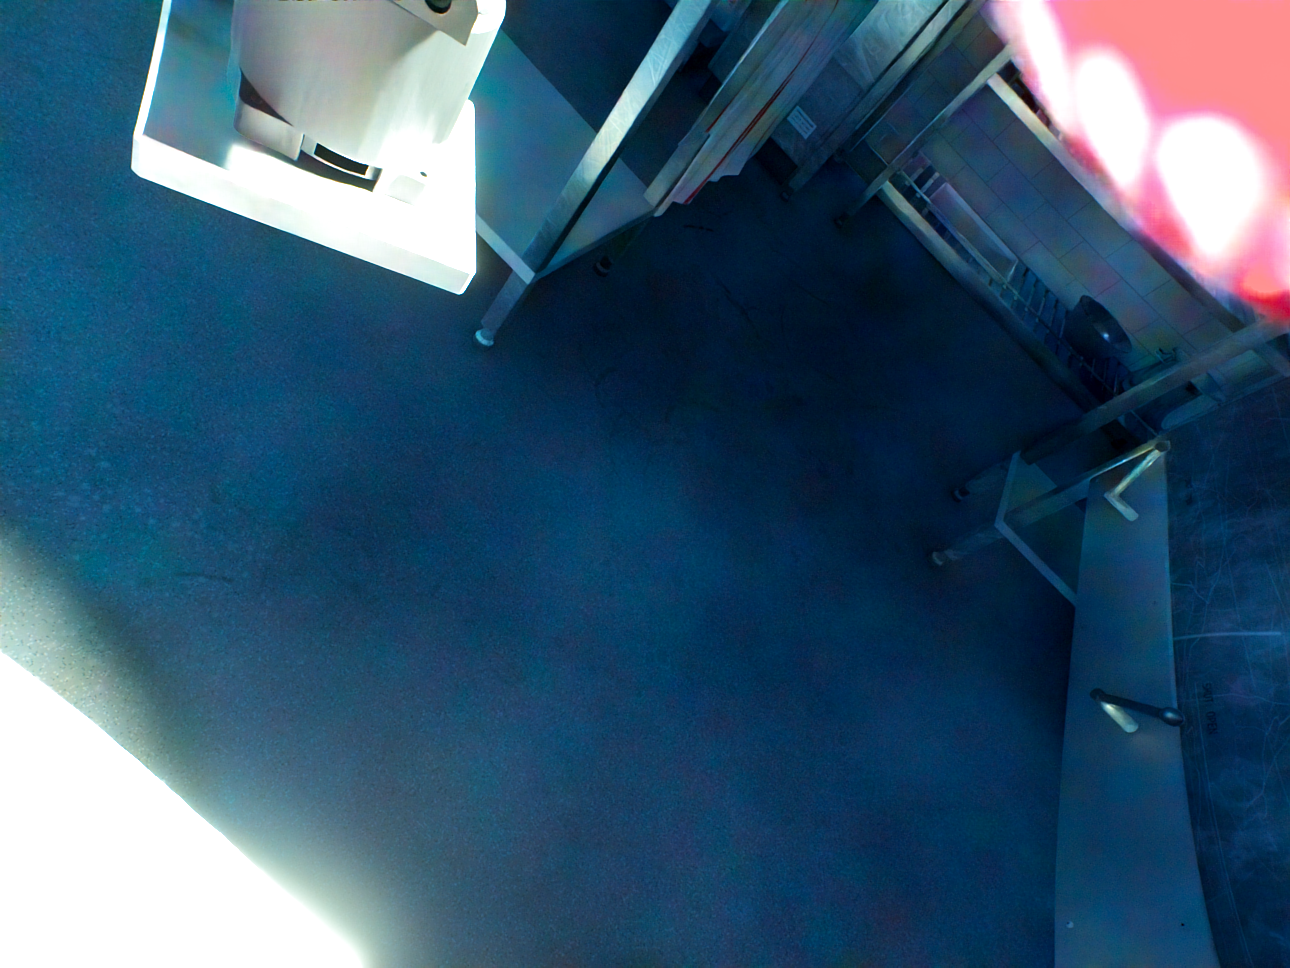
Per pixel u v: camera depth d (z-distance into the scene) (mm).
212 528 1089
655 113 2458
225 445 1157
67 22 1394
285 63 215
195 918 148
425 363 1442
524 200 1468
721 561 1620
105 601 981
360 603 1148
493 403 1485
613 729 1278
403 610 1179
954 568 2109
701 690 1420
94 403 1091
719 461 1783
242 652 1032
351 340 1376
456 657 1188
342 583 1149
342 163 238
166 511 1069
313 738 1027
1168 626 1211
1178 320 2952
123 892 145
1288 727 960
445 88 224
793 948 1269
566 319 1730
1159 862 941
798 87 1344
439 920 1007
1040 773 1860
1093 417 2005
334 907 954
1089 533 1568
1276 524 1223
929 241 3186
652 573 1495
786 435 1987
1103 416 1994
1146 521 1462
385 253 244
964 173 3011
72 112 1308
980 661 1957
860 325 2533
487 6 221
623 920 1136
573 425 1576
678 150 1630
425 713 1122
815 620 1692
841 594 1787
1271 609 1102
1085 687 1232
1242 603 1141
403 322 1462
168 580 1028
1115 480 1657
